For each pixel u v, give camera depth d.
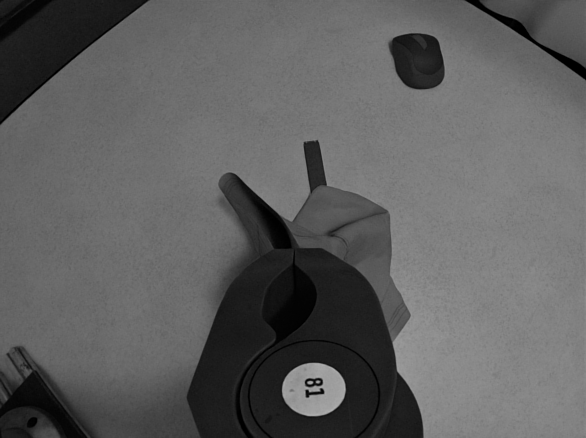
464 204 0.416
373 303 0.123
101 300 0.385
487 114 0.459
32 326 0.375
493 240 0.401
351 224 0.344
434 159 0.437
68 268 0.398
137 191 0.429
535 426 0.332
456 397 0.346
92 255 0.403
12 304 0.383
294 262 0.162
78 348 0.367
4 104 1.018
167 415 0.345
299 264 0.158
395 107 0.463
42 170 0.442
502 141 0.445
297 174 0.432
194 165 0.439
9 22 0.842
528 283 0.383
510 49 0.499
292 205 0.419
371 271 0.370
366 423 0.080
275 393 0.089
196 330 0.374
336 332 0.110
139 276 0.394
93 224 0.416
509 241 0.400
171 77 0.486
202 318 0.378
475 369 0.355
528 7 0.489
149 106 0.471
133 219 0.417
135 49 0.507
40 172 0.441
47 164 0.445
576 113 0.460
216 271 0.395
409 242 0.402
